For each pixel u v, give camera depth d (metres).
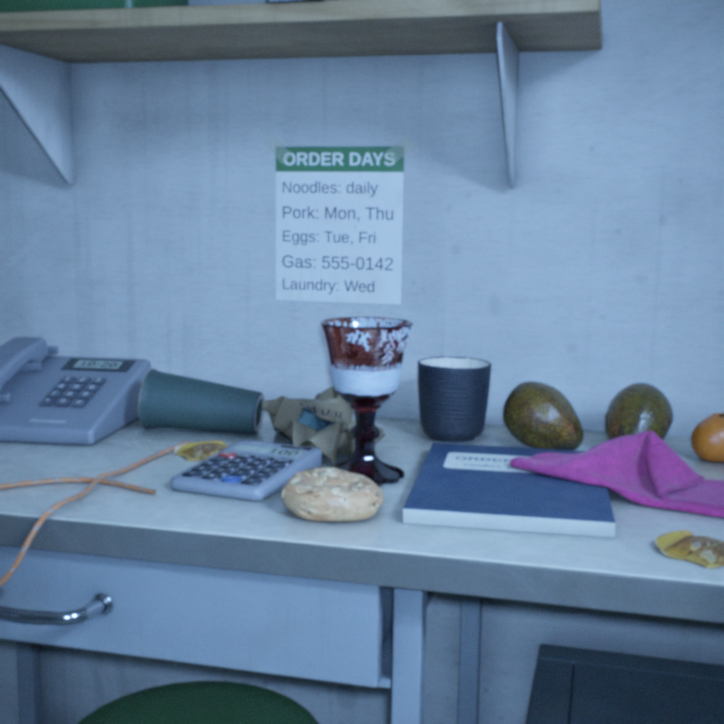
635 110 1.167
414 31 1.055
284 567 0.816
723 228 1.164
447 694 1.341
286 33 1.076
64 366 1.275
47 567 0.883
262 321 1.322
